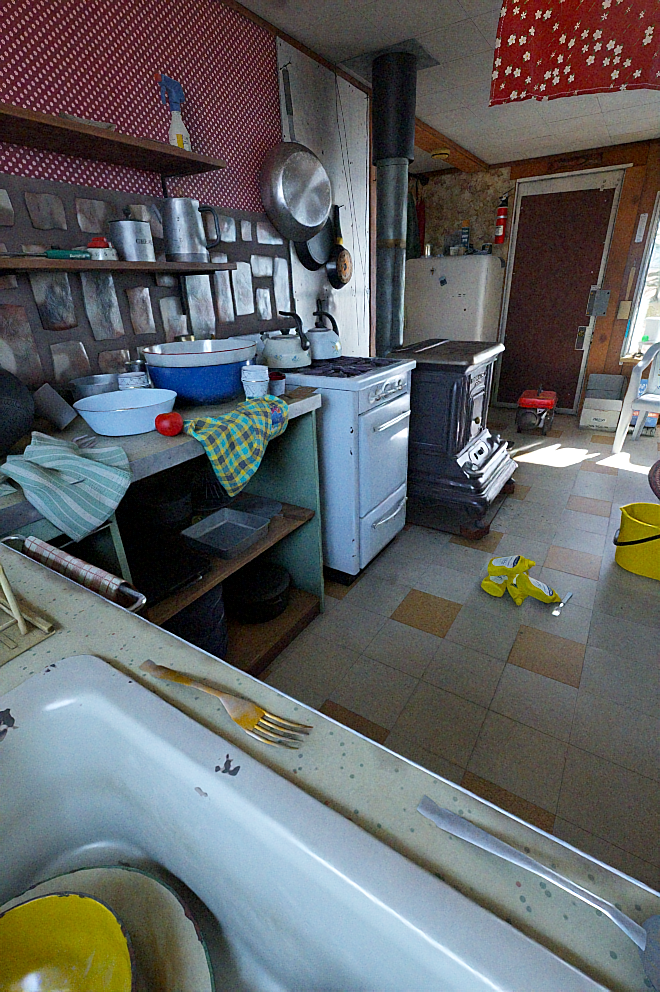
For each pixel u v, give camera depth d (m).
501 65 0.915
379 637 1.727
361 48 1.944
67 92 1.231
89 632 0.477
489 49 1.991
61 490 0.824
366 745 0.351
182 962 0.333
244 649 1.574
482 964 0.227
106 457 0.946
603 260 3.826
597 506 2.649
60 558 0.651
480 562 2.163
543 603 1.863
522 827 0.295
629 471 3.105
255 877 0.314
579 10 0.859
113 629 0.481
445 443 2.319
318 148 2.108
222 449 1.140
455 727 1.369
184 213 1.407
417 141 3.117
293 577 1.874
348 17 1.715
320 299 2.337
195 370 1.266
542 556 2.193
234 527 1.560
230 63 1.637
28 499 0.790
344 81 2.165
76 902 0.336
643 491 2.812
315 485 1.618
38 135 1.087
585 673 1.540
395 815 0.304
